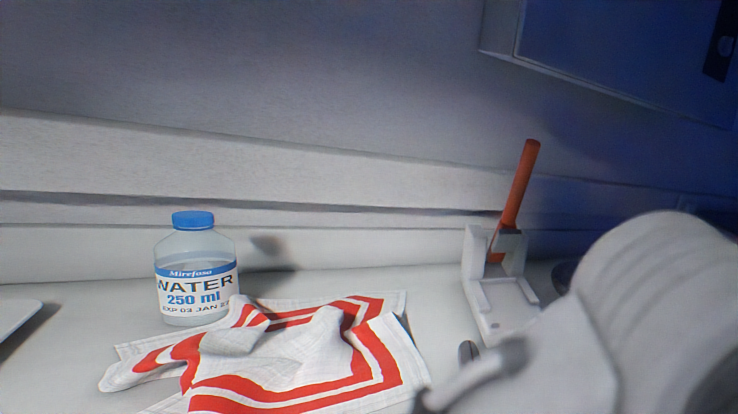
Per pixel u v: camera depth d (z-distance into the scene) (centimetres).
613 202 94.1
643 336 8.7
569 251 93.4
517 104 73.1
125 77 40.8
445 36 60.8
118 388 32.6
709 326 8.3
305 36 49.7
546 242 87.7
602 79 58.1
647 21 59.7
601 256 11.9
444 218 71.4
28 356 33.3
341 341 44.4
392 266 66.3
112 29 39.1
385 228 64.1
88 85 39.3
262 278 53.0
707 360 8.6
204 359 35.1
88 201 42.0
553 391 8.9
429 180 63.3
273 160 48.9
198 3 42.5
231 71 46.2
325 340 42.7
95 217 42.7
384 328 49.8
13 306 35.6
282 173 50.0
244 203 51.3
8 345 33.6
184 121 44.9
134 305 42.0
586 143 87.4
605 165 93.5
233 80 46.6
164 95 43.2
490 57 66.7
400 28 56.4
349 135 56.9
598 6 53.2
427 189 63.6
